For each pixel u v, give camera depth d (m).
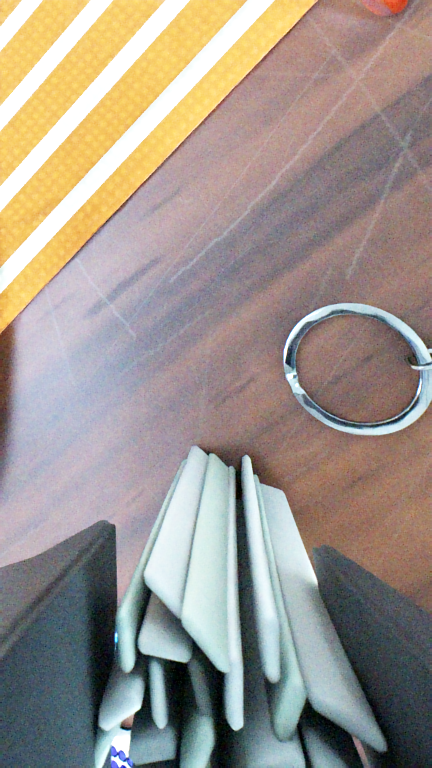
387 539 0.138
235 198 0.153
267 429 0.147
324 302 0.145
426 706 0.065
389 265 0.141
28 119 0.171
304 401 0.143
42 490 0.164
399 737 0.073
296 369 0.146
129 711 0.079
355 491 0.140
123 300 0.160
